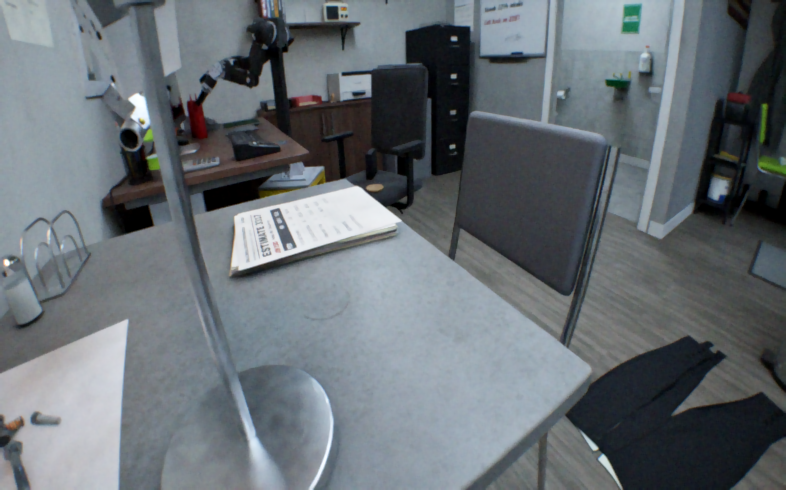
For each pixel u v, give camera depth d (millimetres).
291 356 323
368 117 3125
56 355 314
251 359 319
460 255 2067
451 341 333
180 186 161
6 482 191
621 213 2521
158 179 976
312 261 485
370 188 1652
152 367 308
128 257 520
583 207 549
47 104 605
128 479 209
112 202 849
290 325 363
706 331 1327
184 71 2556
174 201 161
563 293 601
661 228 2102
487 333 340
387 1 3313
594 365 1249
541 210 631
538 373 290
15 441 208
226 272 467
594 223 546
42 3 595
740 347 1212
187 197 167
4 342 327
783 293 1480
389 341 337
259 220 590
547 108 2778
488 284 1782
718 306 1463
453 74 3279
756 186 2600
